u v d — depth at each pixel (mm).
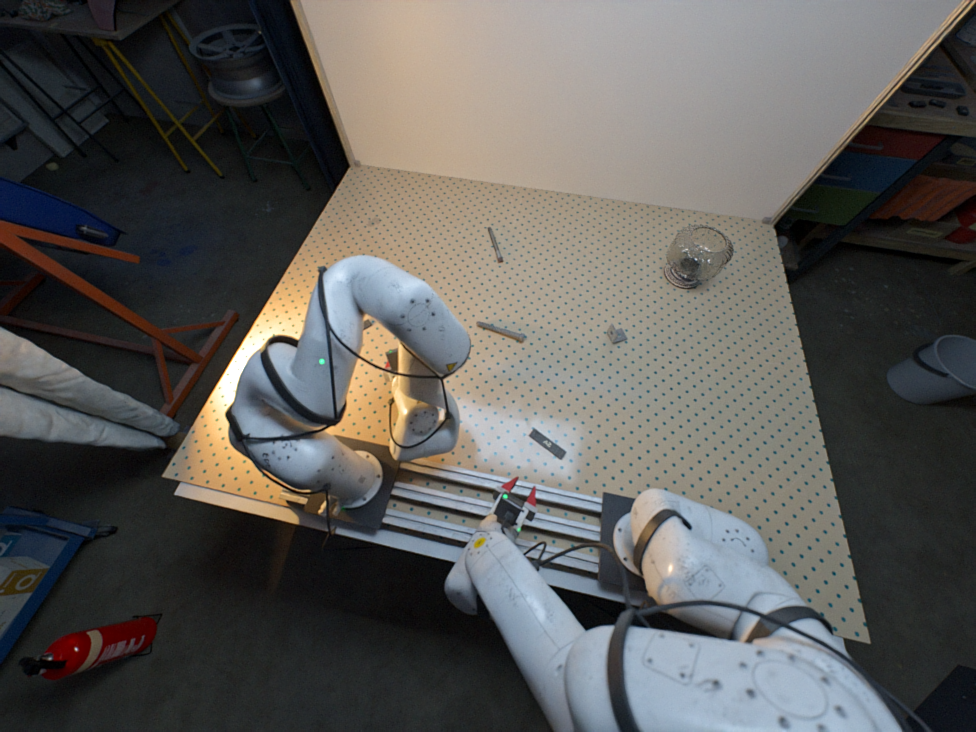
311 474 526
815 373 1748
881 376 1741
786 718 212
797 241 2083
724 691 233
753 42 852
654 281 1116
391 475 807
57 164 2451
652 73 944
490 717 1166
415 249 1175
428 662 1231
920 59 810
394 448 705
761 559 460
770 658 247
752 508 811
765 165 1085
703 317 1053
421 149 1270
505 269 1136
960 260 2091
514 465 854
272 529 1421
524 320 1046
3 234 1007
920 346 1639
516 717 1166
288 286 1102
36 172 2438
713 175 1143
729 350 1002
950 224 1813
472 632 1270
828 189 1476
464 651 1245
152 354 1736
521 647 388
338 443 587
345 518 765
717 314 1058
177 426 1322
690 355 994
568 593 1325
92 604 1305
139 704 1178
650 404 926
